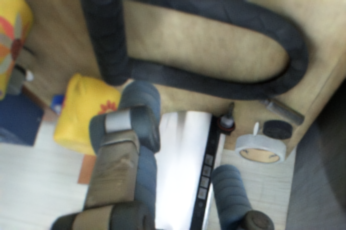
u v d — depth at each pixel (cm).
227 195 13.8
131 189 6.7
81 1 22.2
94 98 42.2
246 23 24.3
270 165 68.2
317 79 34.6
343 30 26.0
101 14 23.3
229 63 34.4
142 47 33.4
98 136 8.0
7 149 64.3
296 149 66.8
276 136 50.4
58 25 30.2
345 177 34.1
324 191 41.2
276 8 24.8
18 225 62.4
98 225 5.3
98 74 40.8
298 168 61.2
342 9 23.5
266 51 31.1
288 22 25.4
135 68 34.1
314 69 32.8
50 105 49.7
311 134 54.6
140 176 7.4
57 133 41.0
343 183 34.4
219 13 23.4
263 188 67.4
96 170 6.8
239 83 38.5
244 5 23.4
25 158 64.4
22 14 25.8
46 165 64.5
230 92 37.6
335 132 40.5
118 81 35.4
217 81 37.1
